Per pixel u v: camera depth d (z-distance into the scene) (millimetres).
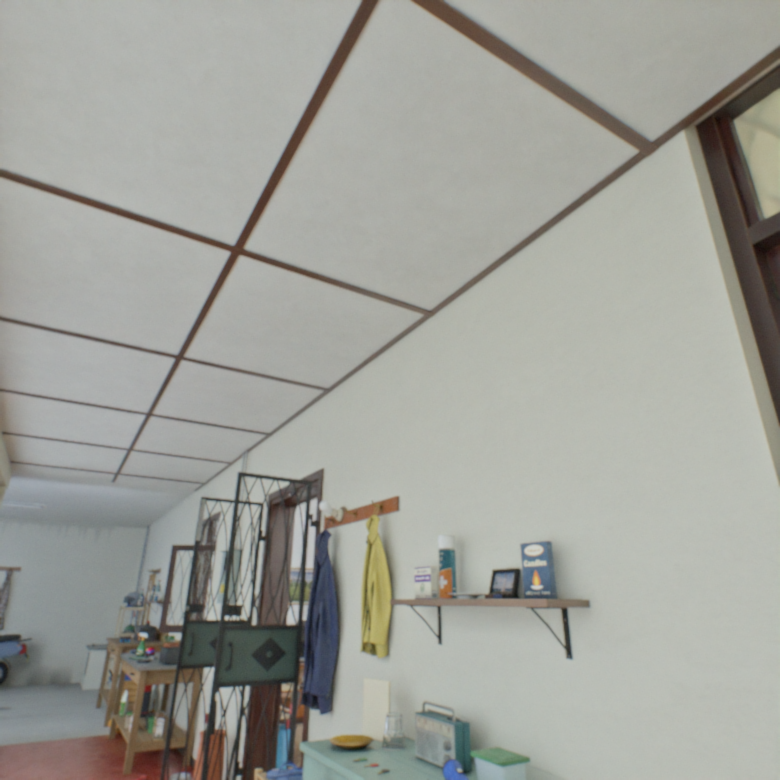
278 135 1654
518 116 1582
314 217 2004
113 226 2062
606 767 1417
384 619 2407
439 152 1711
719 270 1427
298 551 7425
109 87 1504
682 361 1465
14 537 9492
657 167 1670
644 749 1341
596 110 1548
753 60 1413
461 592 2061
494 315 2237
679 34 1351
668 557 1388
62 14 1318
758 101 1575
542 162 1746
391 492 2670
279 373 3375
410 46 1386
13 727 5998
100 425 4409
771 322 1362
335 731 2667
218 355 3136
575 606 1526
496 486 2012
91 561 9976
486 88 1497
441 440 2386
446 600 1849
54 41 1381
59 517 9337
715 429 1350
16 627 9111
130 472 6015
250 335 2897
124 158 1745
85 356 3164
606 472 1604
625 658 1433
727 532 1276
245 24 1337
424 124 1611
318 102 1533
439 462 2364
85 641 9543
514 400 2023
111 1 1288
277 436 4468
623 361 1632
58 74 1468
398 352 2910
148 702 5553
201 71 1456
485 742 1800
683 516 1376
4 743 5327
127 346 3010
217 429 4484
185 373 3388
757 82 1527
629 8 1293
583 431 1710
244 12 1309
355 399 3269
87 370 3356
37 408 4031
